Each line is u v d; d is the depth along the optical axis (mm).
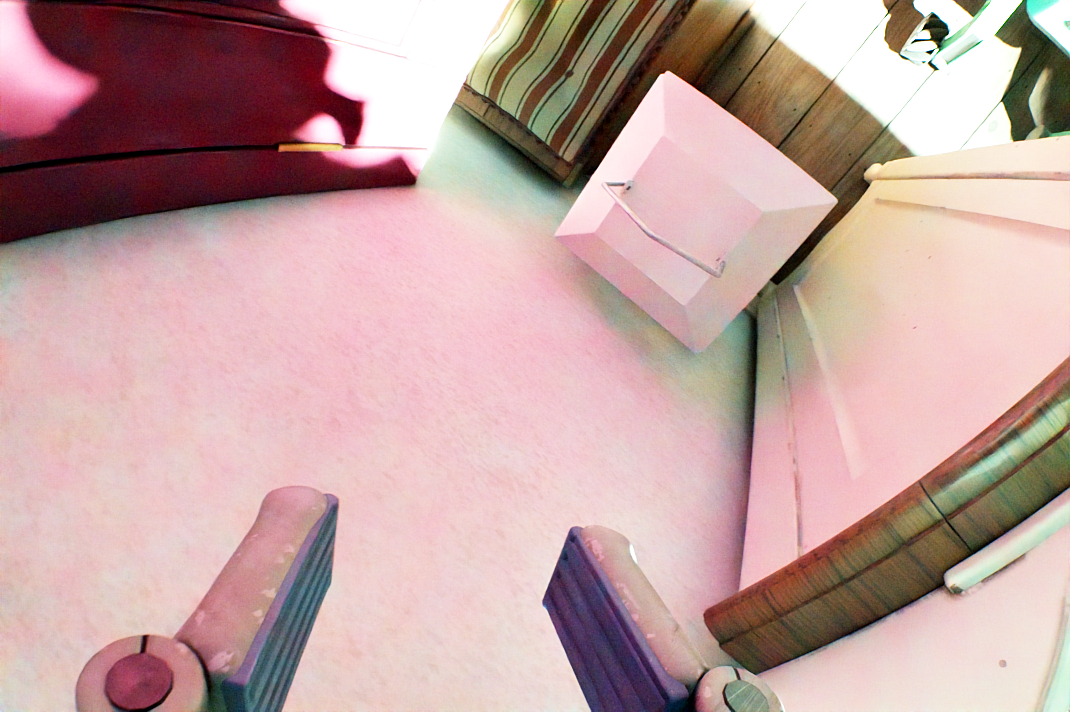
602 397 403
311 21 258
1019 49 628
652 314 459
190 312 228
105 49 160
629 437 383
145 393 184
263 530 67
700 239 373
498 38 661
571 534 92
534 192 711
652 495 345
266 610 53
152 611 132
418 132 428
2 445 128
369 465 233
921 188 507
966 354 248
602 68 605
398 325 321
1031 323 203
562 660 212
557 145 676
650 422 418
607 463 343
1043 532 132
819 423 362
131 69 179
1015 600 128
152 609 133
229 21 207
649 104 385
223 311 242
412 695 166
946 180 442
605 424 377
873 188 745
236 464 191
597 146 696
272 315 262
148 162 226
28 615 103
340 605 176
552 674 204
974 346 245
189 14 185
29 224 181
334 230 356
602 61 601
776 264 393
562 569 93
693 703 59
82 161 190
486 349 359
